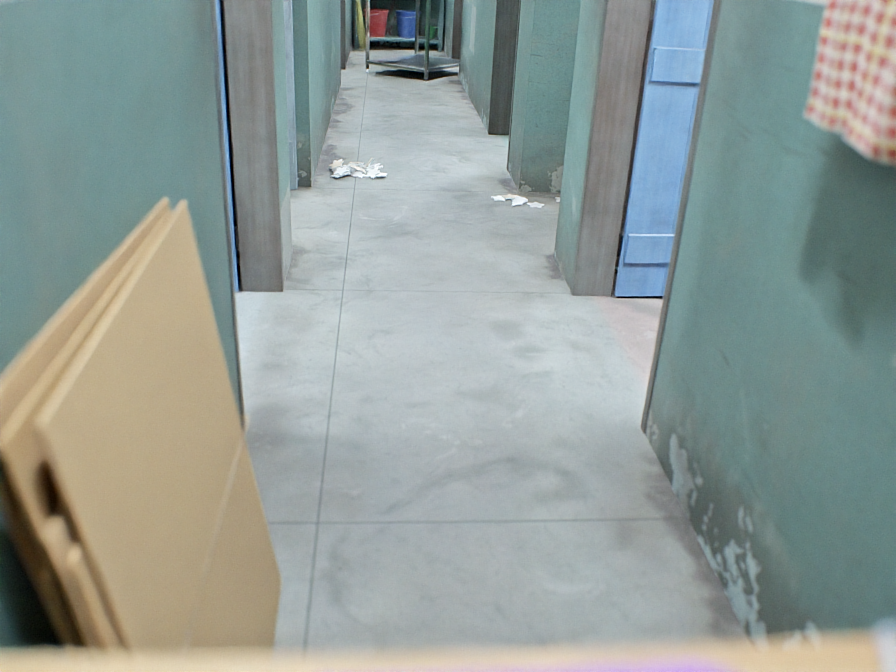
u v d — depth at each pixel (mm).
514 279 2919
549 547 1640
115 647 744
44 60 767
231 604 1132
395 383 2210
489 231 3381
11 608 705
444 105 5851
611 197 2655
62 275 825
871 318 1088
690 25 2408
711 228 1633
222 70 2372
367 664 373
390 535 1652
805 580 1249
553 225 3492
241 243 2637
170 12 1230
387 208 3600
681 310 1796
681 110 2523
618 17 2401
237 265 2918
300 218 3425
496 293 2798
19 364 713
